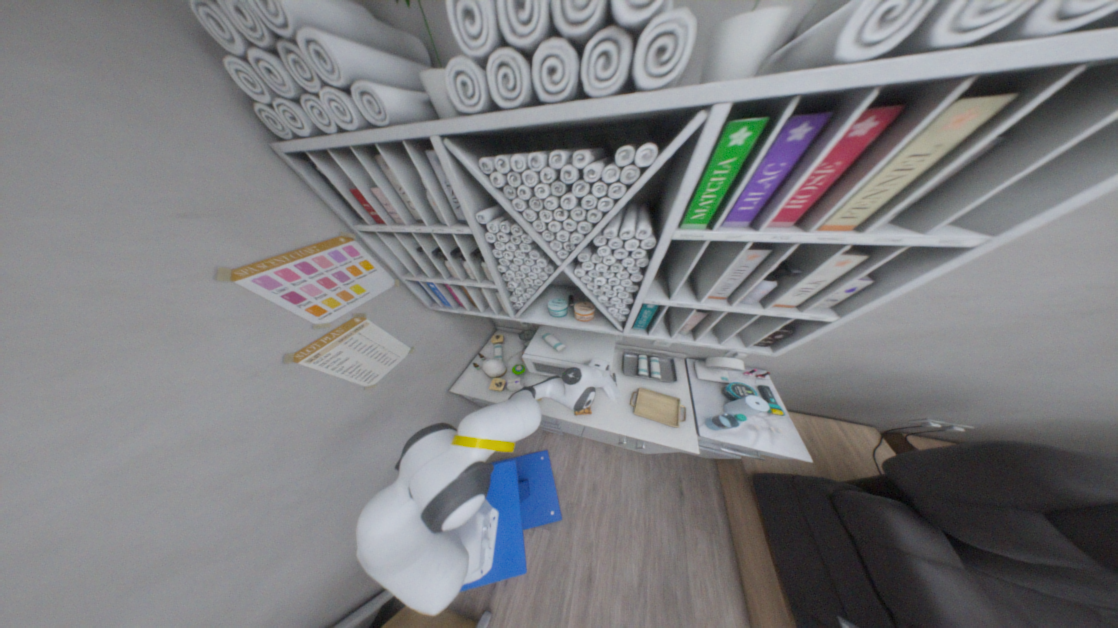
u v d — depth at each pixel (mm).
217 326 405
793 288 399
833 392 1110
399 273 702
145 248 329
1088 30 178
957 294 569
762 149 258
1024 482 476
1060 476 452
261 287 445
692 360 1160
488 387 1110
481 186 444
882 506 625
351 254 581
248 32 286
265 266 443
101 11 272
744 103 252
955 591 500
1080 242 432
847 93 233
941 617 489
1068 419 856
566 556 1147
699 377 1053
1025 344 639
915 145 233
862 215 294
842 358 882
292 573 617
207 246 377
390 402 800
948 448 587
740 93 223
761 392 981
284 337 494
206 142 356
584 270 502
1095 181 217
